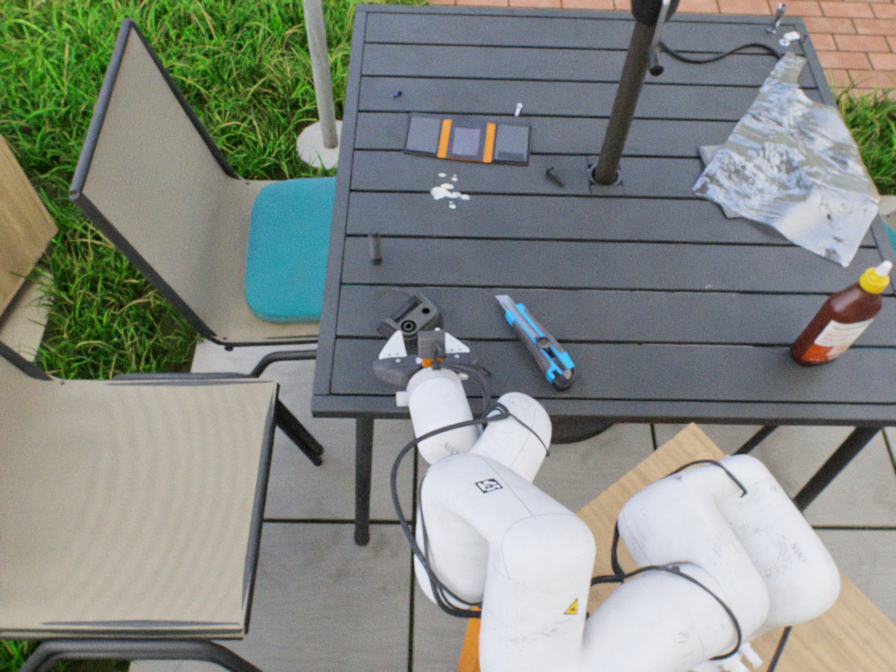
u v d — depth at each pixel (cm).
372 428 129.0
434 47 161.9
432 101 153.0
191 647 120.2
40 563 125.9
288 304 155.8
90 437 138.1
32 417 137.2
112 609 121.6
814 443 194.5
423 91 154.5
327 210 168.2
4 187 192.3
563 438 190.3
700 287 130.3
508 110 152.2
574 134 149.1
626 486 110.2
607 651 62.0
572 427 191.1
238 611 120.5
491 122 149.7
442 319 125.3
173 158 153.6
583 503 184.3
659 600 63.4
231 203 174.0
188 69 251.5
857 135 249.9
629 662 60.8
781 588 73.2
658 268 132.2
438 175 142.3
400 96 153.5
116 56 136.6
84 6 280.6
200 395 141.8
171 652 120.3
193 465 134.7
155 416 140.0
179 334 205.2
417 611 169.9
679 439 114.4
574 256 133.0
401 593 171.9
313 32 207.5
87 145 124.6
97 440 137.9
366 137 147.1
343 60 254.4
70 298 210.7
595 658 62.1
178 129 157.0
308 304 155.7
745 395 119.4
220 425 138.5
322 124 235.8
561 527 60.5
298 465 187.5
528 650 60.4
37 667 135.0
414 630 167.8
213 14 272.9
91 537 128.4
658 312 127.3
